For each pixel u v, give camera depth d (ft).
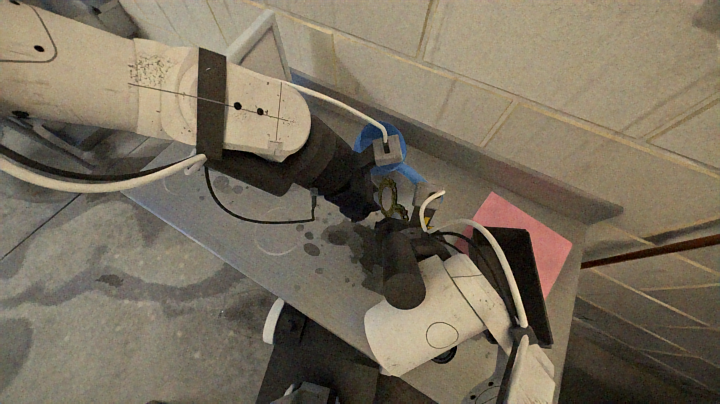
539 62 1.217
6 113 0.448
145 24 2.877
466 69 1.423
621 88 1.137
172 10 2.397
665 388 3.572
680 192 1.371
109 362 3.604
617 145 1.341
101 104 0.493
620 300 2.492
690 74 0.991
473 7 1.174
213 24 2.253
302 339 3.225
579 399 3.500
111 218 4.576
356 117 2.194
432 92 1.666
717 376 2.724
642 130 1.227
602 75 1.134
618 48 1.036
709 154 1.169
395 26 1.431
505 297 0.582
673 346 2.679
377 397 3.474
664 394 3.541
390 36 1.494
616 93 1.161
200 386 3.497
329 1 1.512
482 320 0.593
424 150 2.089
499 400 0.477
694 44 0.924
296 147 0.753
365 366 3.166
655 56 1.000
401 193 1.937
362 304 1.581
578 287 2.696
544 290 1.625
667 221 1.549
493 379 0.715
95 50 0.466
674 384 3.472
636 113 1.184
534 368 0.536
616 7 0.948
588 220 1.796
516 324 0.555
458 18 1.241
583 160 1.507
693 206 1.396
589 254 2.173
